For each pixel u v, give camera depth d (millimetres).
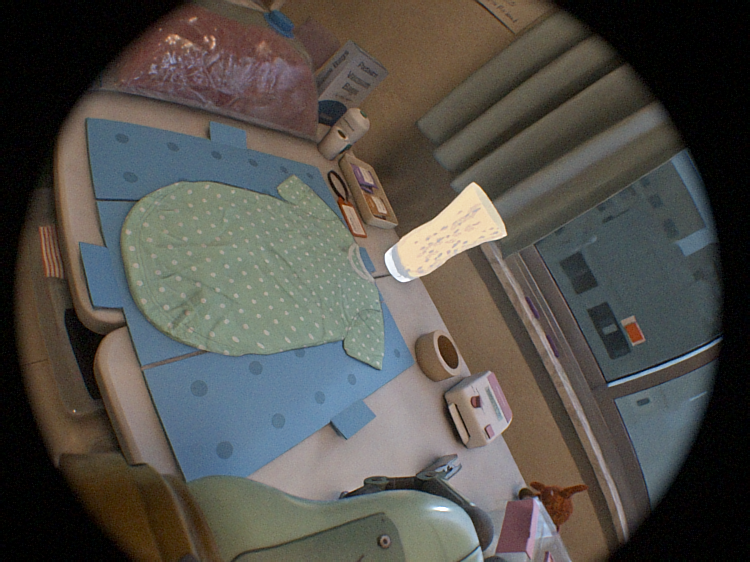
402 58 918
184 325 316
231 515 60
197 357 316
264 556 56
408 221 1008
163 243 336
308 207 567
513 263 914
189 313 326
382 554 65
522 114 651
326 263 538
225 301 365
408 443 500
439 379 629
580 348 877
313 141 730
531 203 699
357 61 650
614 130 516
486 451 669
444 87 866
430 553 71
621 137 528
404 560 66
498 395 661
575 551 848
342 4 996
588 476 811
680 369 705
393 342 585
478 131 677
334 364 452
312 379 411
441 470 475
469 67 816
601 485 768
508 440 936
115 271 289
